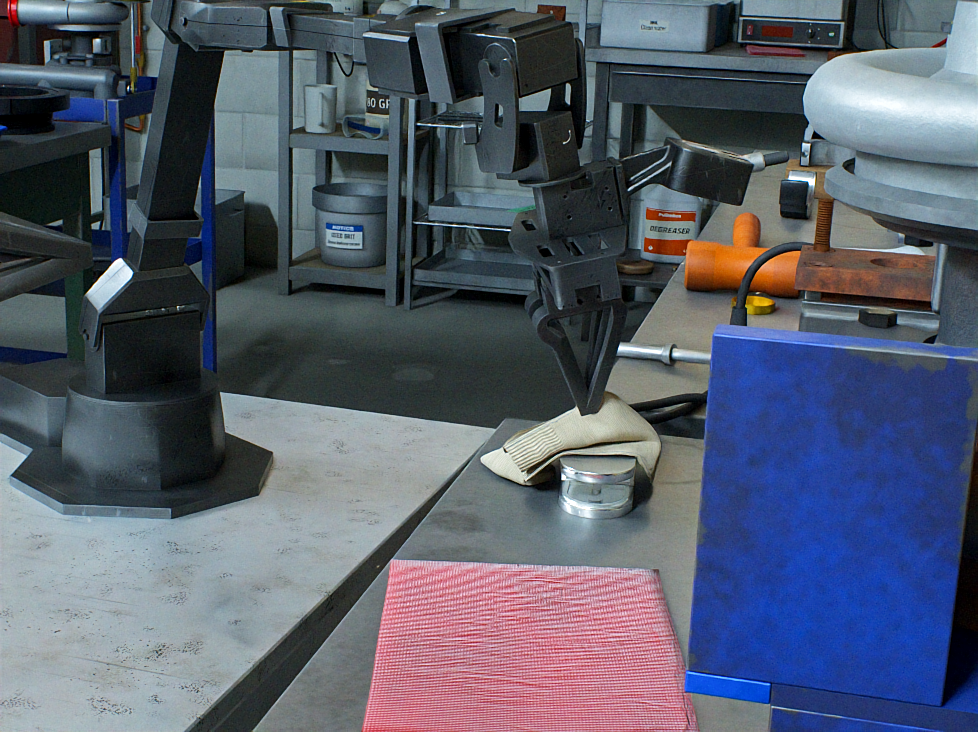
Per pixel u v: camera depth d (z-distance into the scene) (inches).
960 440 19.12
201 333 188.38
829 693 20.37
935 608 19.74
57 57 130.93
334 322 196.01
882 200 21.03
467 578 32.16
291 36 40.23
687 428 43.98
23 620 40.84
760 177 88.18
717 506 20.10
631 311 207.75
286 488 51.07
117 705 36.64
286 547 46.26
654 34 181.47
